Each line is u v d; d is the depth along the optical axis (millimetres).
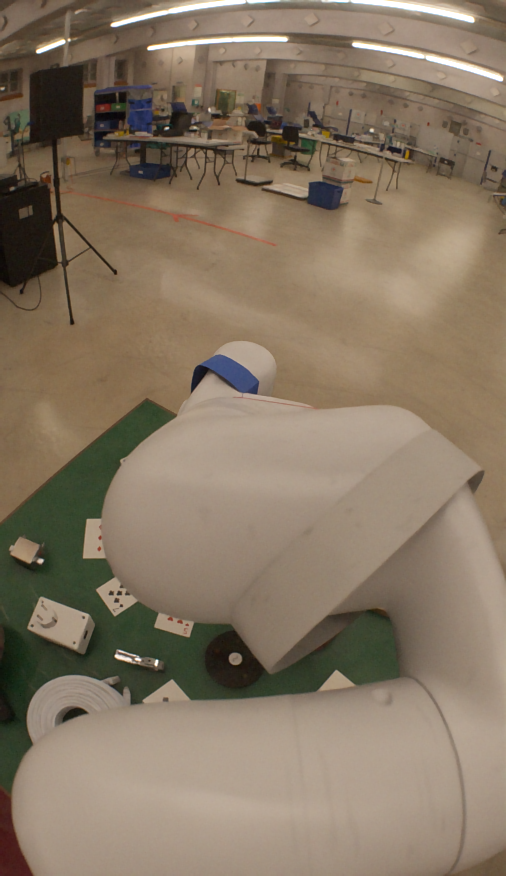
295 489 129
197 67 12099
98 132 7344
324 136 7120
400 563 128
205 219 4173
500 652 92
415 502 121
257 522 126
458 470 127
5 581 642
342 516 123
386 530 118
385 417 147
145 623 640
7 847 406
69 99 1670
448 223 5833
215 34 6942
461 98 11929
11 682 516
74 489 809
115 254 3323
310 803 72
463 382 2507
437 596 116
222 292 2936
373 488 126
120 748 87
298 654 153
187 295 2858
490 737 78
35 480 1636
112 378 2148
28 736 458
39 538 718
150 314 2633
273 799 73
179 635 634
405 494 123
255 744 89
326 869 59
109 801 71
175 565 128
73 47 8928
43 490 795
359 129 14071
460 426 2194
